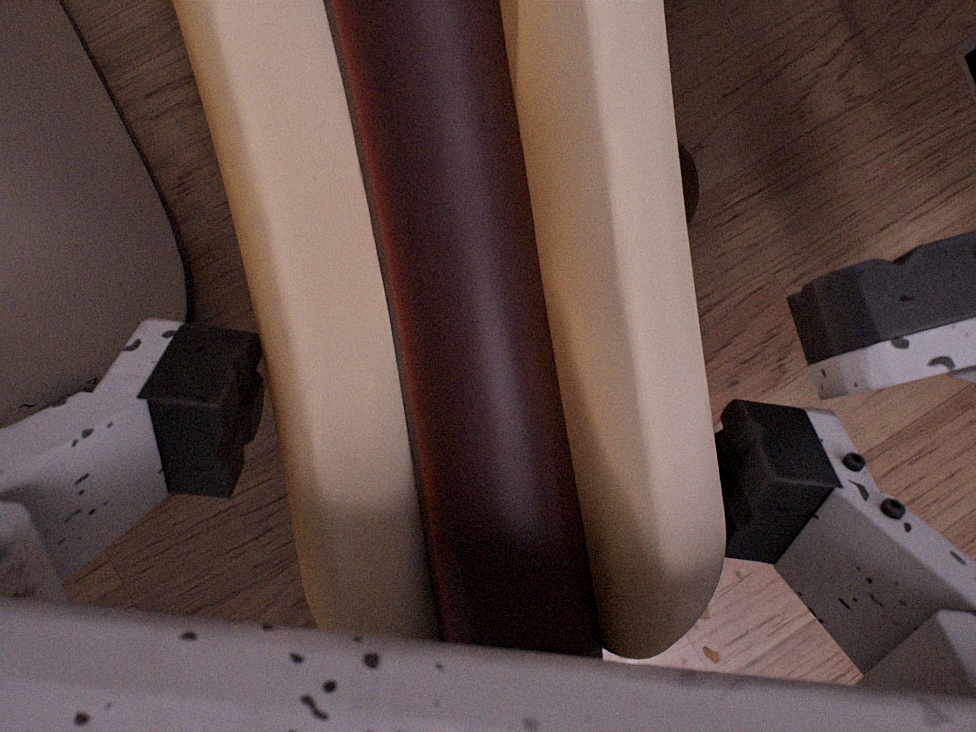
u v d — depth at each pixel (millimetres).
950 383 277
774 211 284
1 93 161
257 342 94
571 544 88
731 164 286
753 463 90
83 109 216
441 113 81
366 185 89
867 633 85
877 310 76
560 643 85
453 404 86
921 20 298
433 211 83
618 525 86
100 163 208
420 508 92
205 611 254
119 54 281
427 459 89
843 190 286
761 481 87
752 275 280
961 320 75
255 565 257
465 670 52
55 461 71
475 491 86
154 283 226
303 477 88
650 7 79
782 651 261
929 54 296
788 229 283
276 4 79
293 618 255
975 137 292
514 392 85
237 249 272
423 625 94
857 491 85
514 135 85
